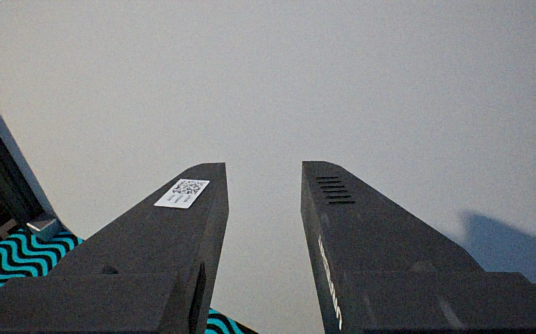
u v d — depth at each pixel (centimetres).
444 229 16.5
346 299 5.7
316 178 11.1
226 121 19.2
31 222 43.4
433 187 15.5
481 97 12.4
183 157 23.2
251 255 26.6
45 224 43.2
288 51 14.9
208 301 8.7
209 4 15.4
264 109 17.4
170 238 8.0
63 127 28.9
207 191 10.3
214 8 15.4
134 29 18.4
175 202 9.7
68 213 41.3
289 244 23.4
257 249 25.7
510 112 12.2
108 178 30.6
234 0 14.7
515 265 15.8
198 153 22.2
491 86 12.0
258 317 32.9
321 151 17.3
